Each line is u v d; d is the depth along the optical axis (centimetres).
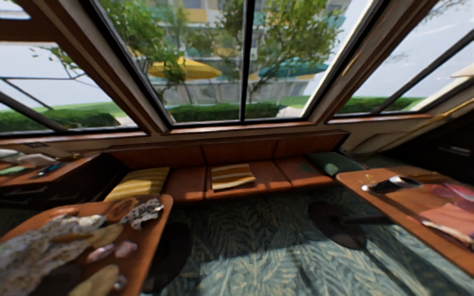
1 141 70.9
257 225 84.6
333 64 67.6
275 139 86.8
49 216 39.7
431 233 32.2
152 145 80.1
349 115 100.5
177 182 82.7
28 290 24.3
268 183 79.5
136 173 79.3
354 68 60.7
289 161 103.4
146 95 64.0
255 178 84.7
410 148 142.9
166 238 76.8
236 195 74.2
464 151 112.3
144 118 66.8
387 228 80.6
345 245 71.7
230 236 78.6
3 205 73.1
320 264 64.9
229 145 84.6
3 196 62.7
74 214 40.2
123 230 35.0
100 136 74.9
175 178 86.8
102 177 74.7
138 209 38.8
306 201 101.8
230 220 88.4
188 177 87.1
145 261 28.4
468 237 28.3
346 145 133.1
